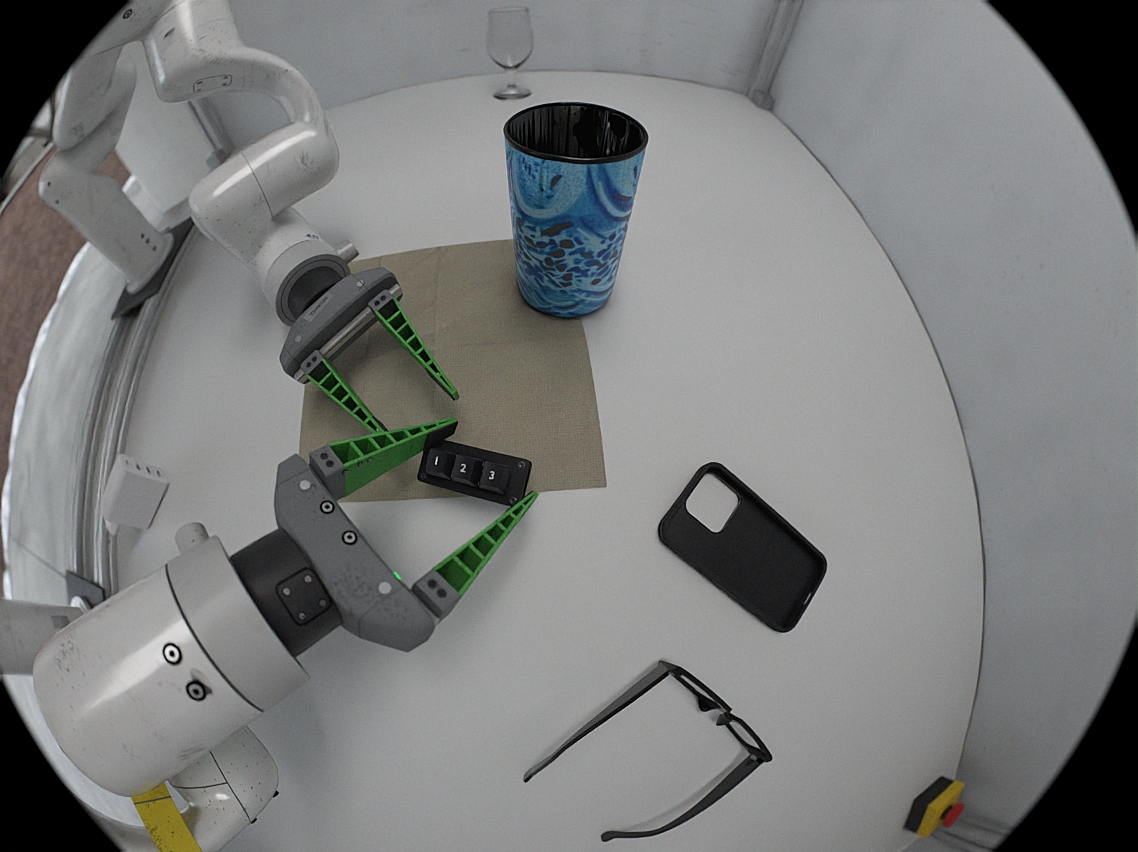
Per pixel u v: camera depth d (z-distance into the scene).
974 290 0.255
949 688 0.205
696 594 0.259
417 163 0.411
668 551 0.269
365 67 0.447
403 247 0.356
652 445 0.295
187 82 0.089
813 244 0.386
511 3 0.374
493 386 0.306
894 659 0.230
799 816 0.176
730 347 0.326
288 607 0.109
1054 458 0.154
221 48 0.086
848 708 0.218
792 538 0.270
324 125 0.197
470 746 0.216
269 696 0.088
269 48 0.304
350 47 0.389
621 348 0.321
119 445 0.262
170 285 0.345
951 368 0.324
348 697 0.222
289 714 0.208
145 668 0.051
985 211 0.192
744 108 0.528
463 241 0.358
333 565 0.132
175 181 1.423
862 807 0.165
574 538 0.271
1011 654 0.159
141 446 0.275
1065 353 0.126
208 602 0.082
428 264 0.347
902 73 0.196
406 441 0.211
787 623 0.248
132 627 0.056
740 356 0.324
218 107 0.368
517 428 0.295
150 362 0.312
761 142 0.474
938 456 0.299
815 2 0.238
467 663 0.239
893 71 0.210
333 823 0.169
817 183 0.445
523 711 0.228
